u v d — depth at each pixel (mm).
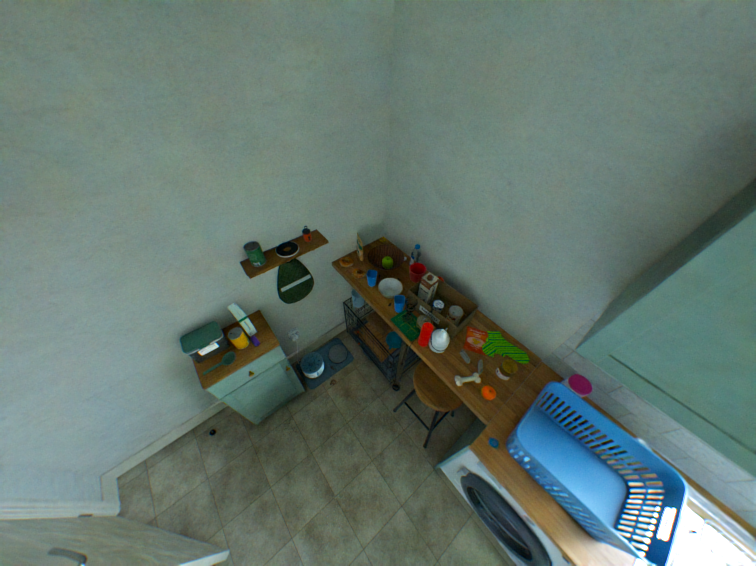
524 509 962
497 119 974
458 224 1360
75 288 970
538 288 1168
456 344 1386
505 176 1050
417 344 1382
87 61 692
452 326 1331
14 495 1168
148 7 702
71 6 631
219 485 1686
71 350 1088
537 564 1105
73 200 829
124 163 853
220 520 1575
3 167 708
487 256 1308
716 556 875
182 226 1073
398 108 1314
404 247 1848
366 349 2332
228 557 1473
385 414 1985
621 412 1123
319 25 962
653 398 697
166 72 792
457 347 1374
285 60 960
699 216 694
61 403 1194
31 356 1010
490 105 971
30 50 631
